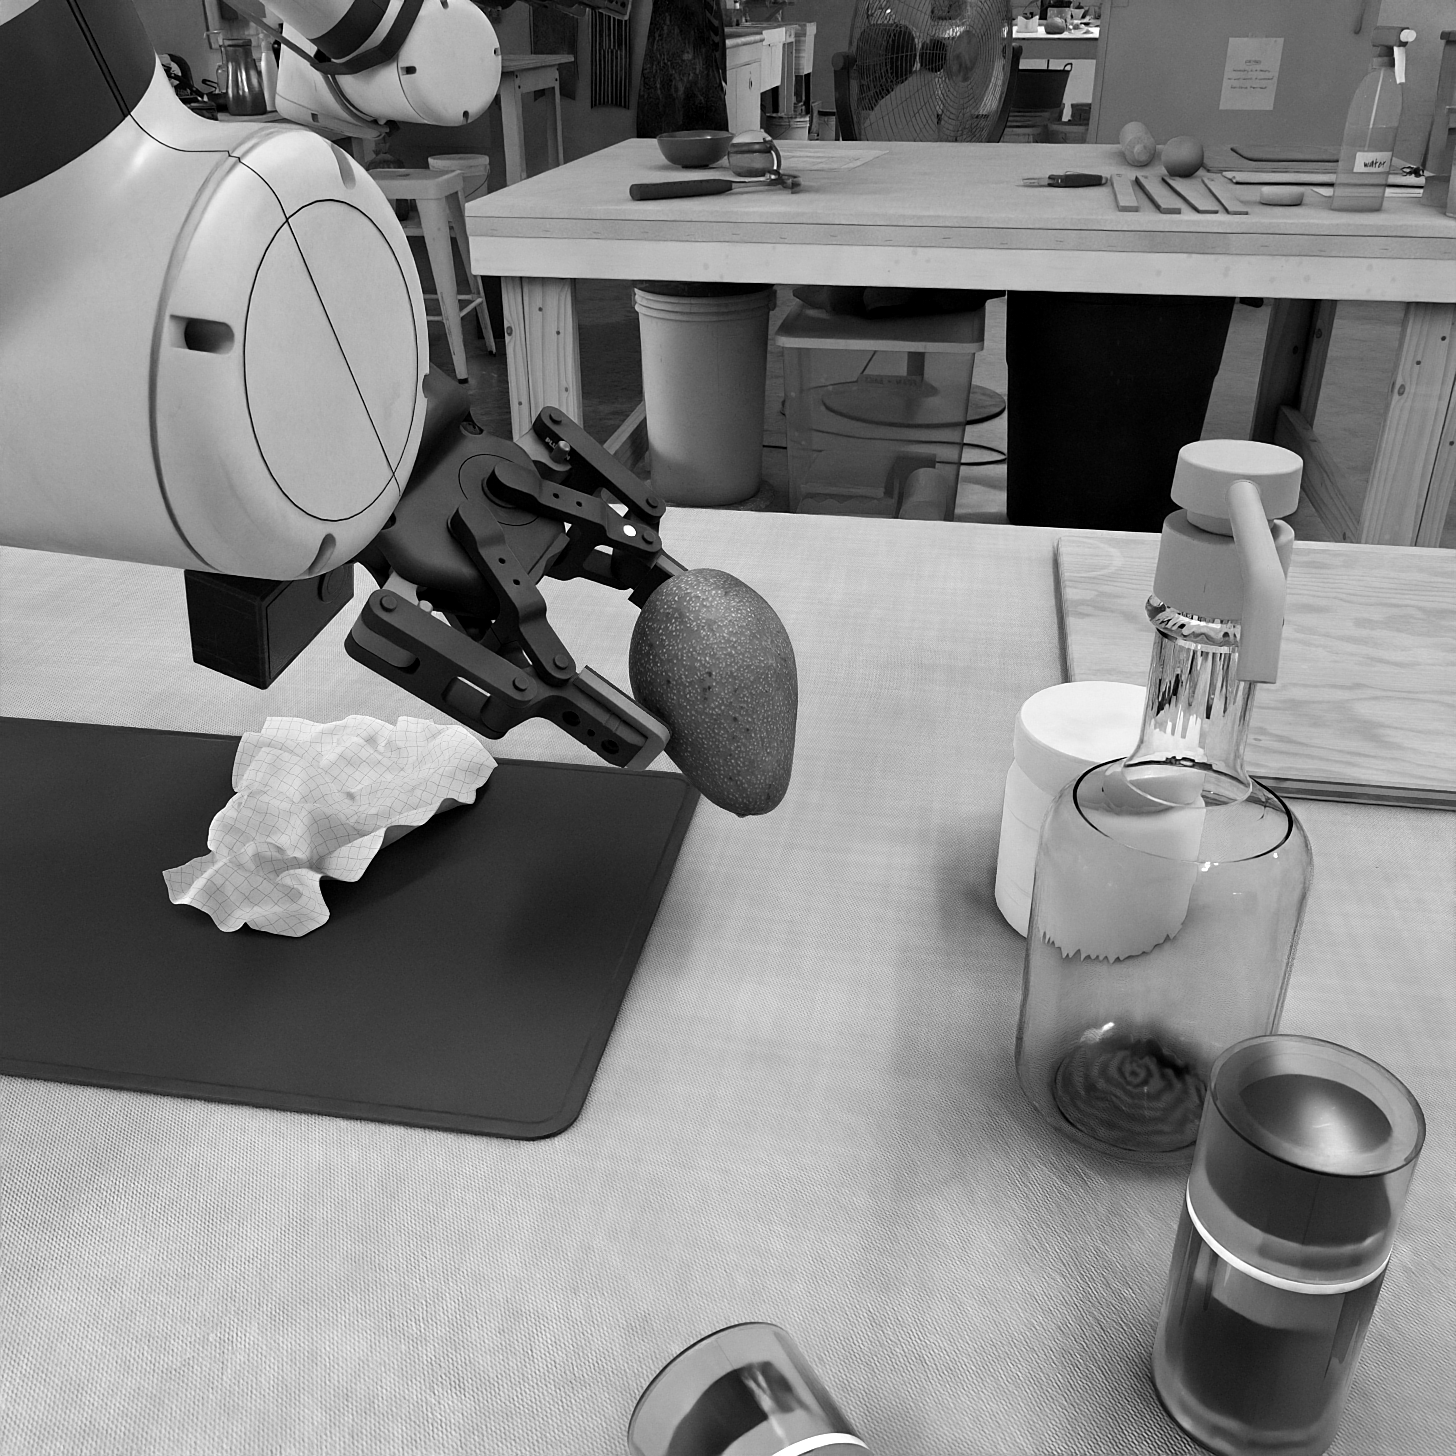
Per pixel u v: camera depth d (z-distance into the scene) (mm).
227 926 534
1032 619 801
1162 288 2264
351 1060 468
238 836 572
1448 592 803
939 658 754
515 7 7170
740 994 502
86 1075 462
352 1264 396
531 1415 354
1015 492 3261
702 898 555
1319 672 709
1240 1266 317
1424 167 5648
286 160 292
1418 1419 352
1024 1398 357
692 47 6969
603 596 833
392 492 347
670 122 7153
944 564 878
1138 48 5251
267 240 287
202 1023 485
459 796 608
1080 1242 402
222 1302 384
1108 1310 381
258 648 515
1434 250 2170
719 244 2351
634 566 517
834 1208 413
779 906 550
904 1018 490
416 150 7583
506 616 461
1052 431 3088
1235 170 2747
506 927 535
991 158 3008
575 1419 353
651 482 3264
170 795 623
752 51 8493
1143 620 769
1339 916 543
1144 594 802
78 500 300
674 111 7125
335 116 1252
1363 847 587
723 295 2937
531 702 451
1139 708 519
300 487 310
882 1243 402
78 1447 346
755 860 579
